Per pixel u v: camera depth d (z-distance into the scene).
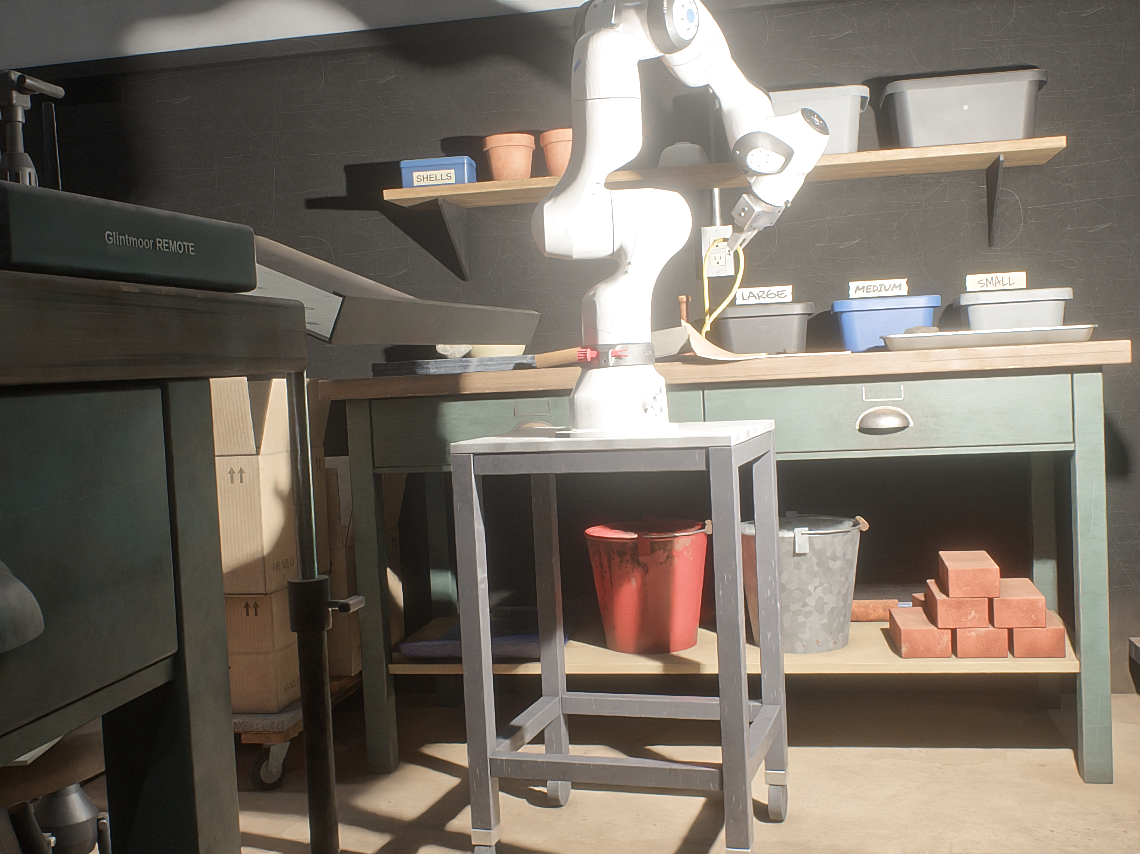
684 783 1.826
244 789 2.453
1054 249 2.775
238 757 2.664
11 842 1.010
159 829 0.636
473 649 1.916
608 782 1.863
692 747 2.579
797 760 2.462
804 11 2.847
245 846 2.152
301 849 2.126
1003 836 2.028
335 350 3.113
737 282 2.479
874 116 2.832
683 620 2.492
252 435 2.346
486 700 1.920
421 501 3.094
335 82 3.071
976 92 2.560
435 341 1.009
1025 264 2.788
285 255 1.239
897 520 2.876
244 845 2.156
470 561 1.908
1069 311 2.777
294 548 2.486
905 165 2.676
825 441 2.300
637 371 1.949
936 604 2.335
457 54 3.008
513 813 2.249
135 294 0.520
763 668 2.131
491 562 3.069
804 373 2.260
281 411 2.410
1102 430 2.206
